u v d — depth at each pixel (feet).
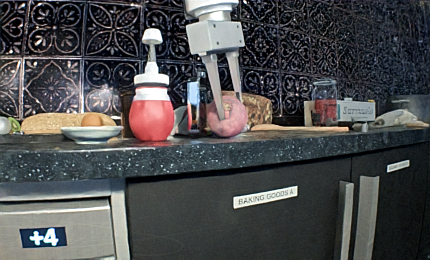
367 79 5.087
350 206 1.550
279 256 1.443
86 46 2.861
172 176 1.176
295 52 4.186
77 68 2.827
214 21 1.333
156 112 1.377
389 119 2.912
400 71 5.770
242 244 1.333
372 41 5.219
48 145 1.098
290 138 1.398
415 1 6.491
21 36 2.525
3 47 2.431
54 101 2.714
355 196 1.741
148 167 1.064
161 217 1.151
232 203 1.306
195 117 1.545
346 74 4.768
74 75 2.813
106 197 1.195
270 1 3.991
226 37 1.441
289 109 4.132
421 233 2.349
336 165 1.639
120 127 1.278
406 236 2.167
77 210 1.001
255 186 1.364
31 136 1.289
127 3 3.055
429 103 3.875
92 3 2.866
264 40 3.921
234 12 3.707
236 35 1.556
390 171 1.957
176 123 1.977
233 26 1.528
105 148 0.995
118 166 1.011
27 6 2.527
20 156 0.847
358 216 1.757
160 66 3.242
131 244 1.097
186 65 3.401
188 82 1.556
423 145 2.267
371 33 5.223
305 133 1.893
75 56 2.804
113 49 2.996
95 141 1.218
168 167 1.100
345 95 4.746
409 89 5.996
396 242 2.073
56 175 0.907
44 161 0.888
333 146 1.530
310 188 1.537
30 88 2.582
